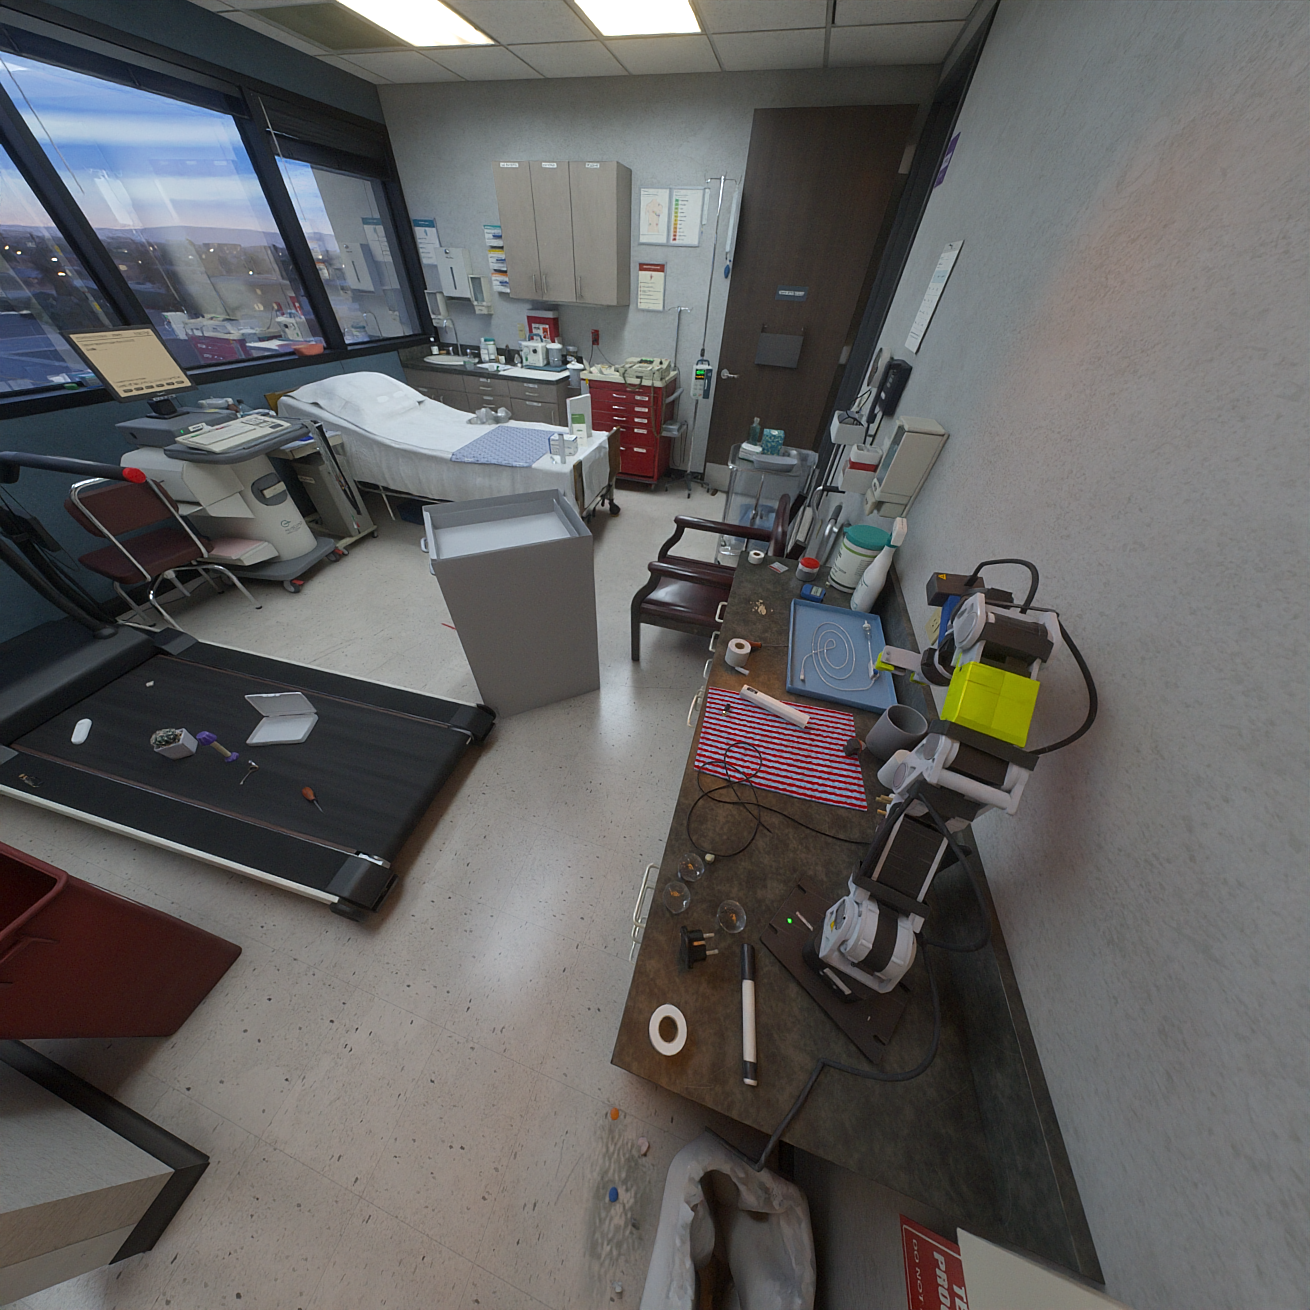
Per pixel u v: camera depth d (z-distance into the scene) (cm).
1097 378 60.4
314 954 126.7
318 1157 98.3
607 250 298.9
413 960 126.6
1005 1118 45.1
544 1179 97.3
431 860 147.8
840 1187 74.8
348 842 135.1
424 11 206.8
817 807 75.4
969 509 87.3
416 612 250.1
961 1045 52.6
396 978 123.3
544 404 358.2
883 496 119.8
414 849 150.3
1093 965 41.8
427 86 293.1
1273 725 32.9
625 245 308.8
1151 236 56.8
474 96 289.6
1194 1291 29.8
